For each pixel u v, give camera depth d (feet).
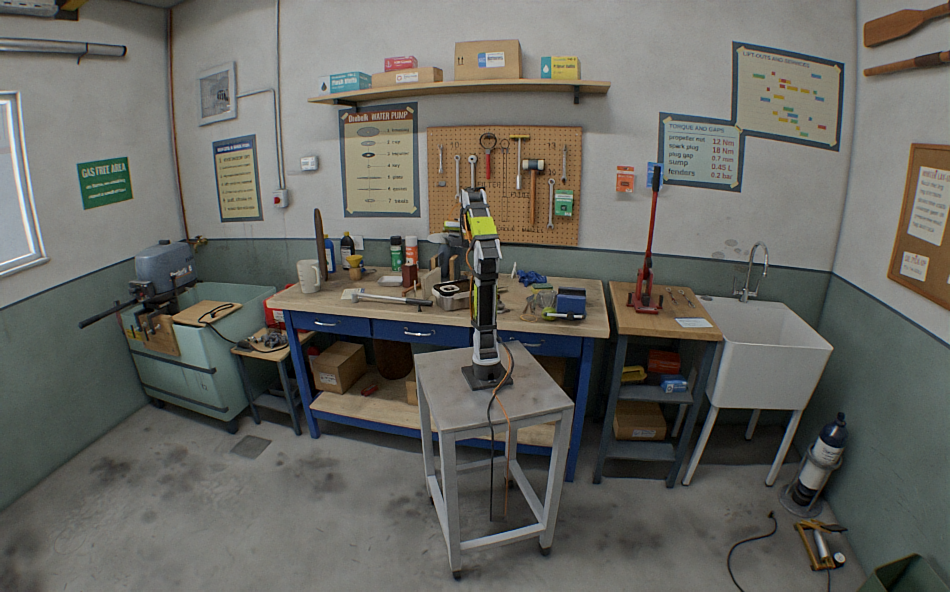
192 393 7.113
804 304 6.331
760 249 6.240
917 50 3.179
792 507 5.183
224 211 8.441
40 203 5.160
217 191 8.318
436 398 4.257
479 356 4.419
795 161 5.545
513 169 6.739
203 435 7.258
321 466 6.775
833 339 5.812
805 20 4.606
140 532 4.757
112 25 5.671
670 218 6.479
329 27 6.480
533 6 5.694
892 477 3.757
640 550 5.019
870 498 4.099
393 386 7.899
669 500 5.858
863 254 5.024
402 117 6.876
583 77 5.981
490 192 6.970
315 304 6.108
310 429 7.419
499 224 7.140
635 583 4.511
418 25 6.191
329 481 6.439
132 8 5.978
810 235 5.893
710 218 6.300
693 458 5.907
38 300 5.325
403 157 7.145
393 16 6.203
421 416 5.379
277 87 7.070
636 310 5.676
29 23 3.971
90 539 4.354
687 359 7.282
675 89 5.690
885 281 4.462
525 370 4.781
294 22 6.552
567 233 6.925
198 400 7.137
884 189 4.405
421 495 6.249
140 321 6.718
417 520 5.747
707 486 6.026
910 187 3.786
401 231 7.675
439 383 4.533
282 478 6.401
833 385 5.651
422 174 7.189
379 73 6.019
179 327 6.507
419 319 5.743
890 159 4.188
